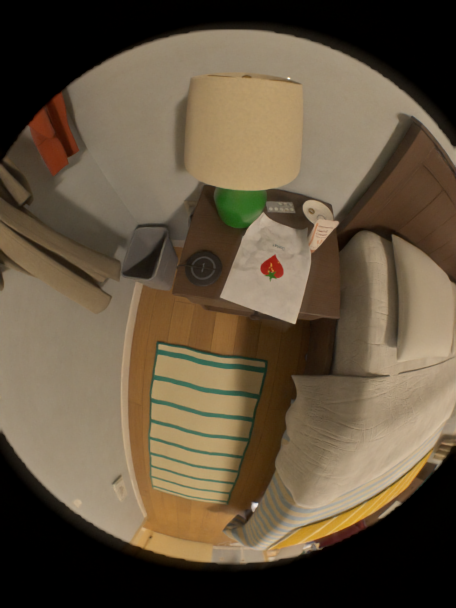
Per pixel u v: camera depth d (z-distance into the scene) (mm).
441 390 290
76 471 219
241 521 515
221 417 913
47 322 359
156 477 756
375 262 467
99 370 672
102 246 636
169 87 173
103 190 522
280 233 493
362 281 505
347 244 618
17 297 212
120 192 614
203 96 119
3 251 101
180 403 929
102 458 481
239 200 381
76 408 442
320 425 424
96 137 277
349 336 544
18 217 112
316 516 203
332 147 315
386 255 467
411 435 258
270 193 529
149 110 243
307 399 543
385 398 356
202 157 226
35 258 208
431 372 366
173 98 216
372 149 248
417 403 310
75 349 511
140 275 959
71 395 434
